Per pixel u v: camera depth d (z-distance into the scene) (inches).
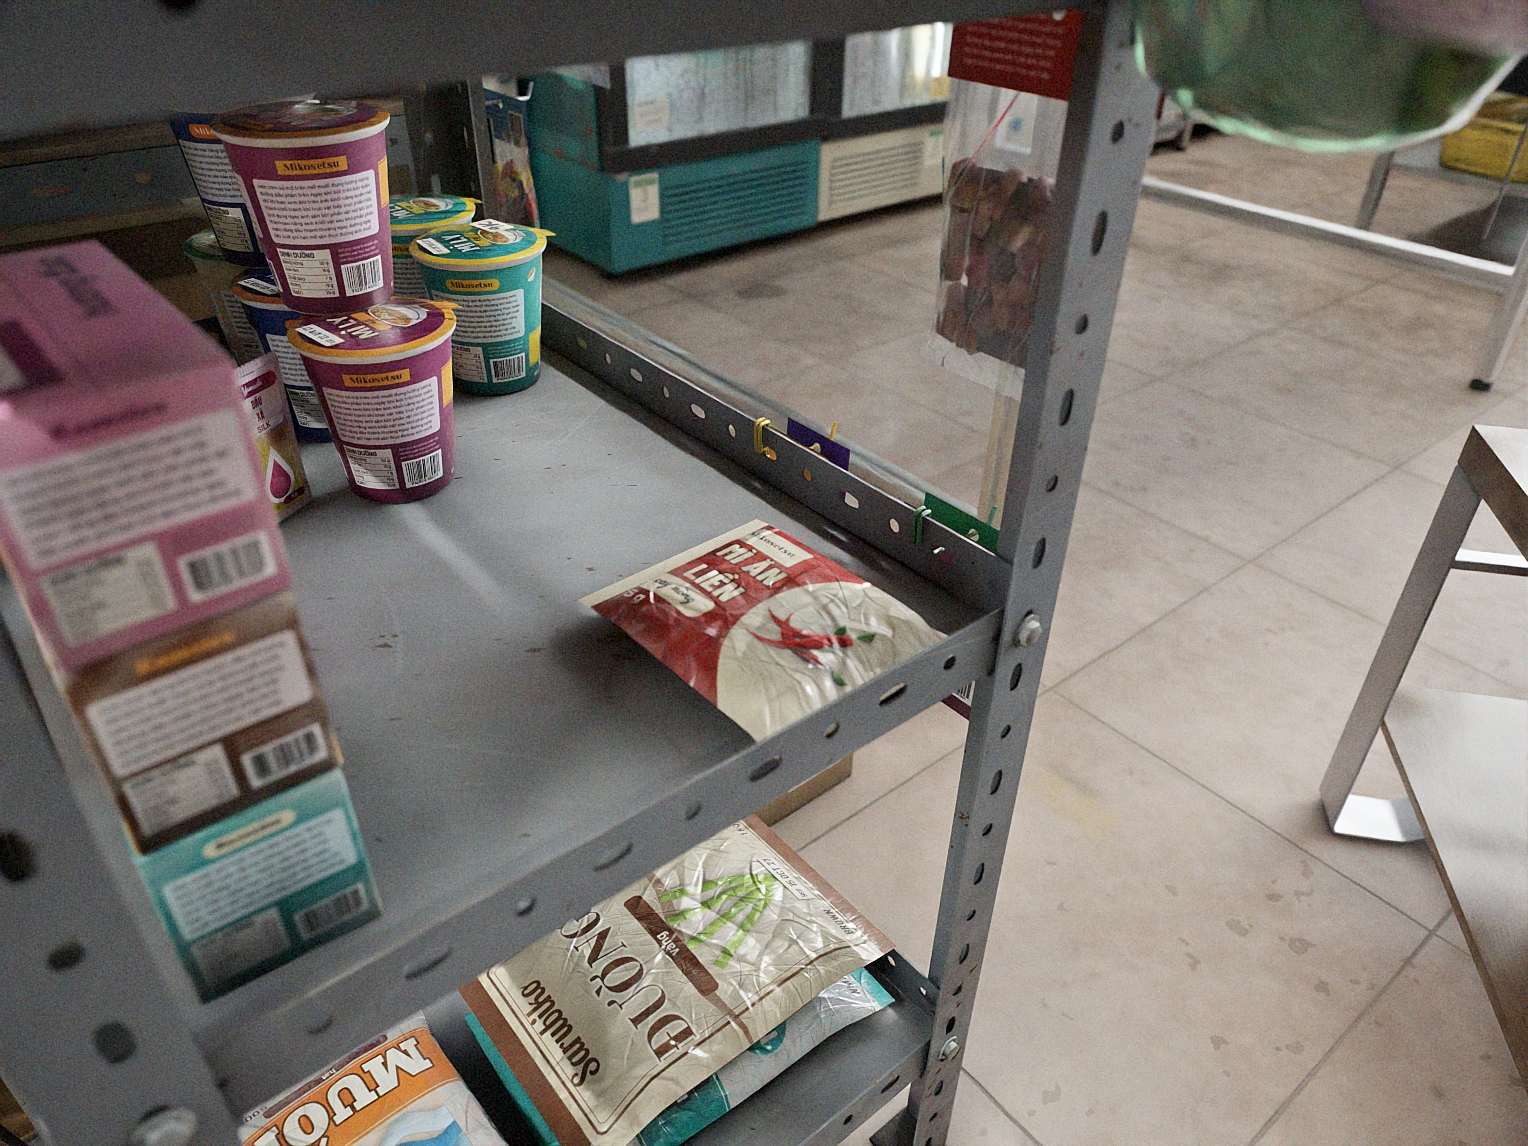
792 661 19.75
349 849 15.41
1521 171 99.26
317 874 15.27
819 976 28.02
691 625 20.70
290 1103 25.60
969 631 20.27
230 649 12.98
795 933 28.52
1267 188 126.87
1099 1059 35.76
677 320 89.98
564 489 27.20
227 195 26.74
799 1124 28.21
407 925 16.26
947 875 27.83
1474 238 111.58
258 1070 13.68
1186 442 72.74
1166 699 50.86
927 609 23.14
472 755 19.31
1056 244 18.56
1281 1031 36.69
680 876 29.99
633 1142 26.23
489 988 28.09
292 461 25.61
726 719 20.18
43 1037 11.26
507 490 27.13
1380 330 90.02
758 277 99.03
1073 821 44.45
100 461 11.10
